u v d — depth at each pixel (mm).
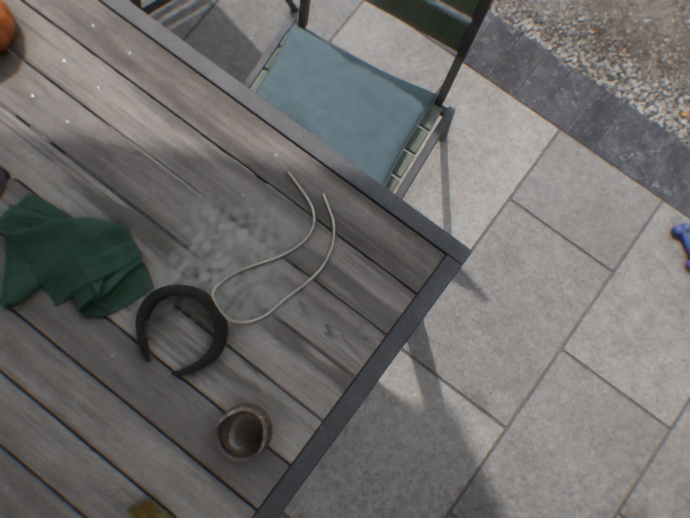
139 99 1045
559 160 1798
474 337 1707
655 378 1688
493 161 1797
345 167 1024
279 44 1392
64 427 950
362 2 1891
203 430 949
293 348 971
